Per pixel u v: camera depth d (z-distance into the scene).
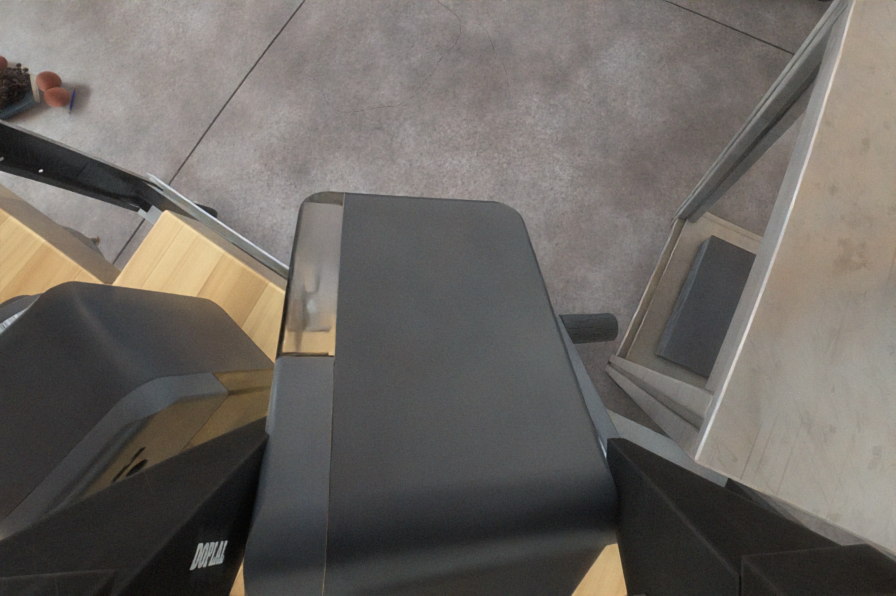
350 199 0.197
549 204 1.350
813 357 0.313
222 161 1.377
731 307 1.018
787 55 1.532
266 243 1.292
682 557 0.094
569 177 1.379
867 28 0.411
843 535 1.046
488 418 0.137
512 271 0.189
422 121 1.436
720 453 0.291
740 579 0.077
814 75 0.562
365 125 1.428
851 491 0.282
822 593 0.068
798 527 0.094
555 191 1.364
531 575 0.123
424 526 0.110
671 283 1.133
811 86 0.569
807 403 0.302
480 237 0.200
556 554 0.121
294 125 1.424
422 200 0.209
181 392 0.222
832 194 0.356
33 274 0.343
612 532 0.126
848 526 0.274
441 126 1.431
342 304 0.155
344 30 1.548
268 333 0.333
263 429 0.118
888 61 0.399
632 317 1.242
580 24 1.563
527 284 0.186
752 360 0.313
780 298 0.328
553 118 1.444
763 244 0.385
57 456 0.195
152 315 0.260
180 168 1.370
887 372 0.309
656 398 0.516
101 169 1.031
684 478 0.118
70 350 0.212
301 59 1.508
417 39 1.537
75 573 0.059
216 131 1.412
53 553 0.066
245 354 0.304
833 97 0.386
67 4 1.585
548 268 1.286
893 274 0.334
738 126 1.441
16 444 0.197
